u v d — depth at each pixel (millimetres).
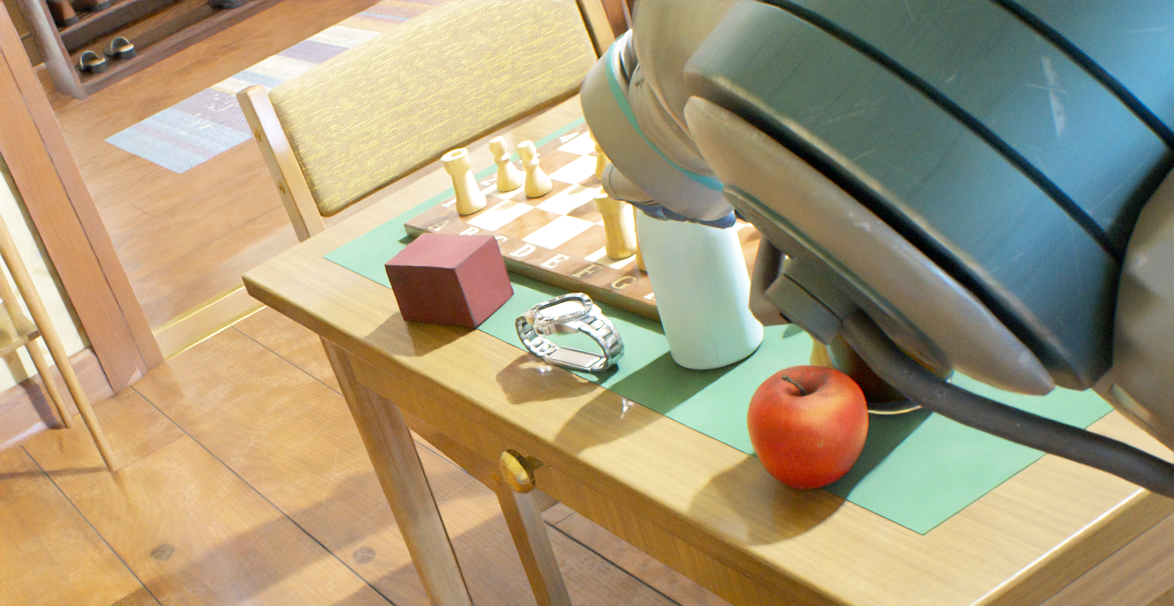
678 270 999
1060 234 257
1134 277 258
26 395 3245
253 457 2851
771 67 273
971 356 279
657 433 990
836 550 832
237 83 5084
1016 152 254
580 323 1068
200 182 4351
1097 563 787
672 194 614
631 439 995
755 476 914
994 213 256
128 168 4717
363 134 1973
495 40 2005
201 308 3549
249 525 2647
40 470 3123
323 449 2783
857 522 846
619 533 1107
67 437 3212
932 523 822
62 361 2898
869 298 280
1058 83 252
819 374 879
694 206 619
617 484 965
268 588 2459
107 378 3307
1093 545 782
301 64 5006
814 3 273
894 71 262
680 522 914
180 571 2598
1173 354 261
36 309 2851
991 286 260
